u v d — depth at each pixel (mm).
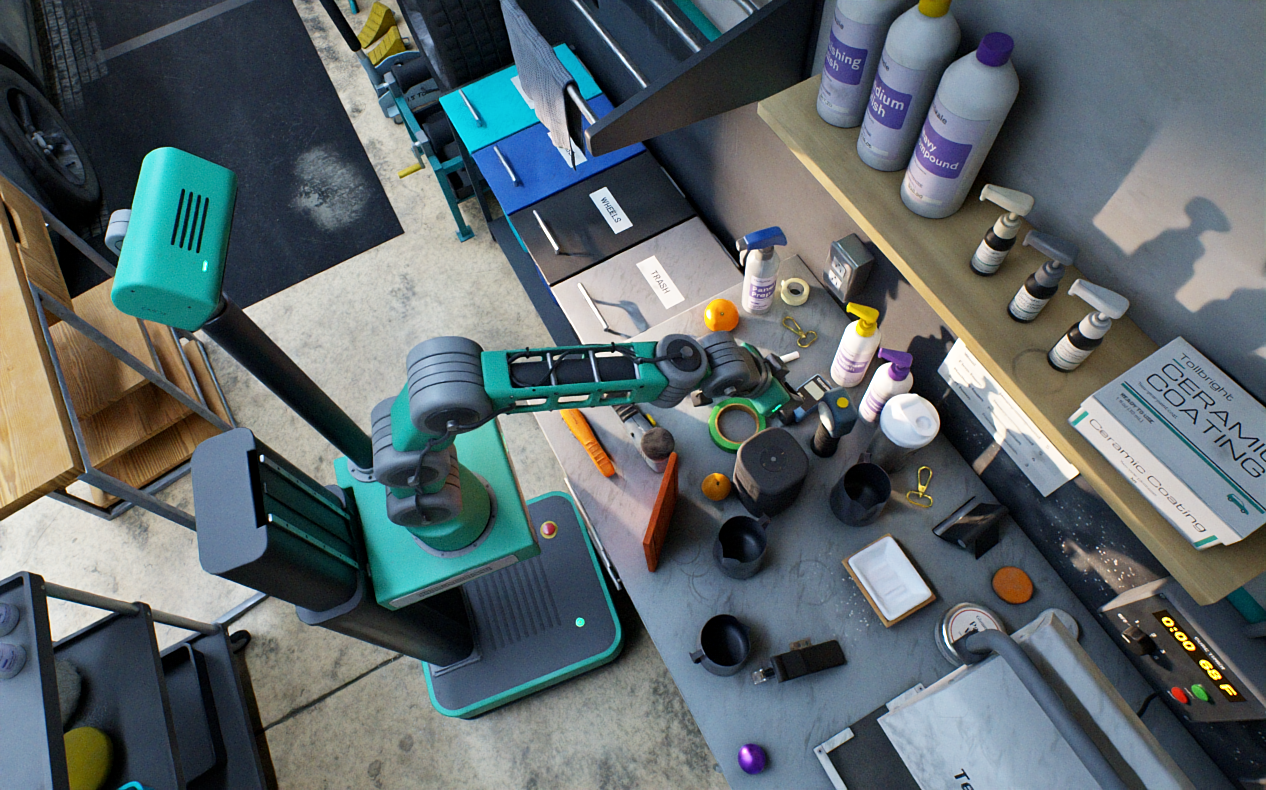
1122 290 847
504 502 1311
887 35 854
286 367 1032
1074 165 828
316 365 2626
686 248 1835
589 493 1373
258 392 2598
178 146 3219
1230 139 665
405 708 2067
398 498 1091
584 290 1754
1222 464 702
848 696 1173
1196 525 715
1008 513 1223
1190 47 659
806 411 1375
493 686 1834
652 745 1966
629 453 1402
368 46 3409
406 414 927
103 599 1657
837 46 930
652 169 1964
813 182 1373
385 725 2051
